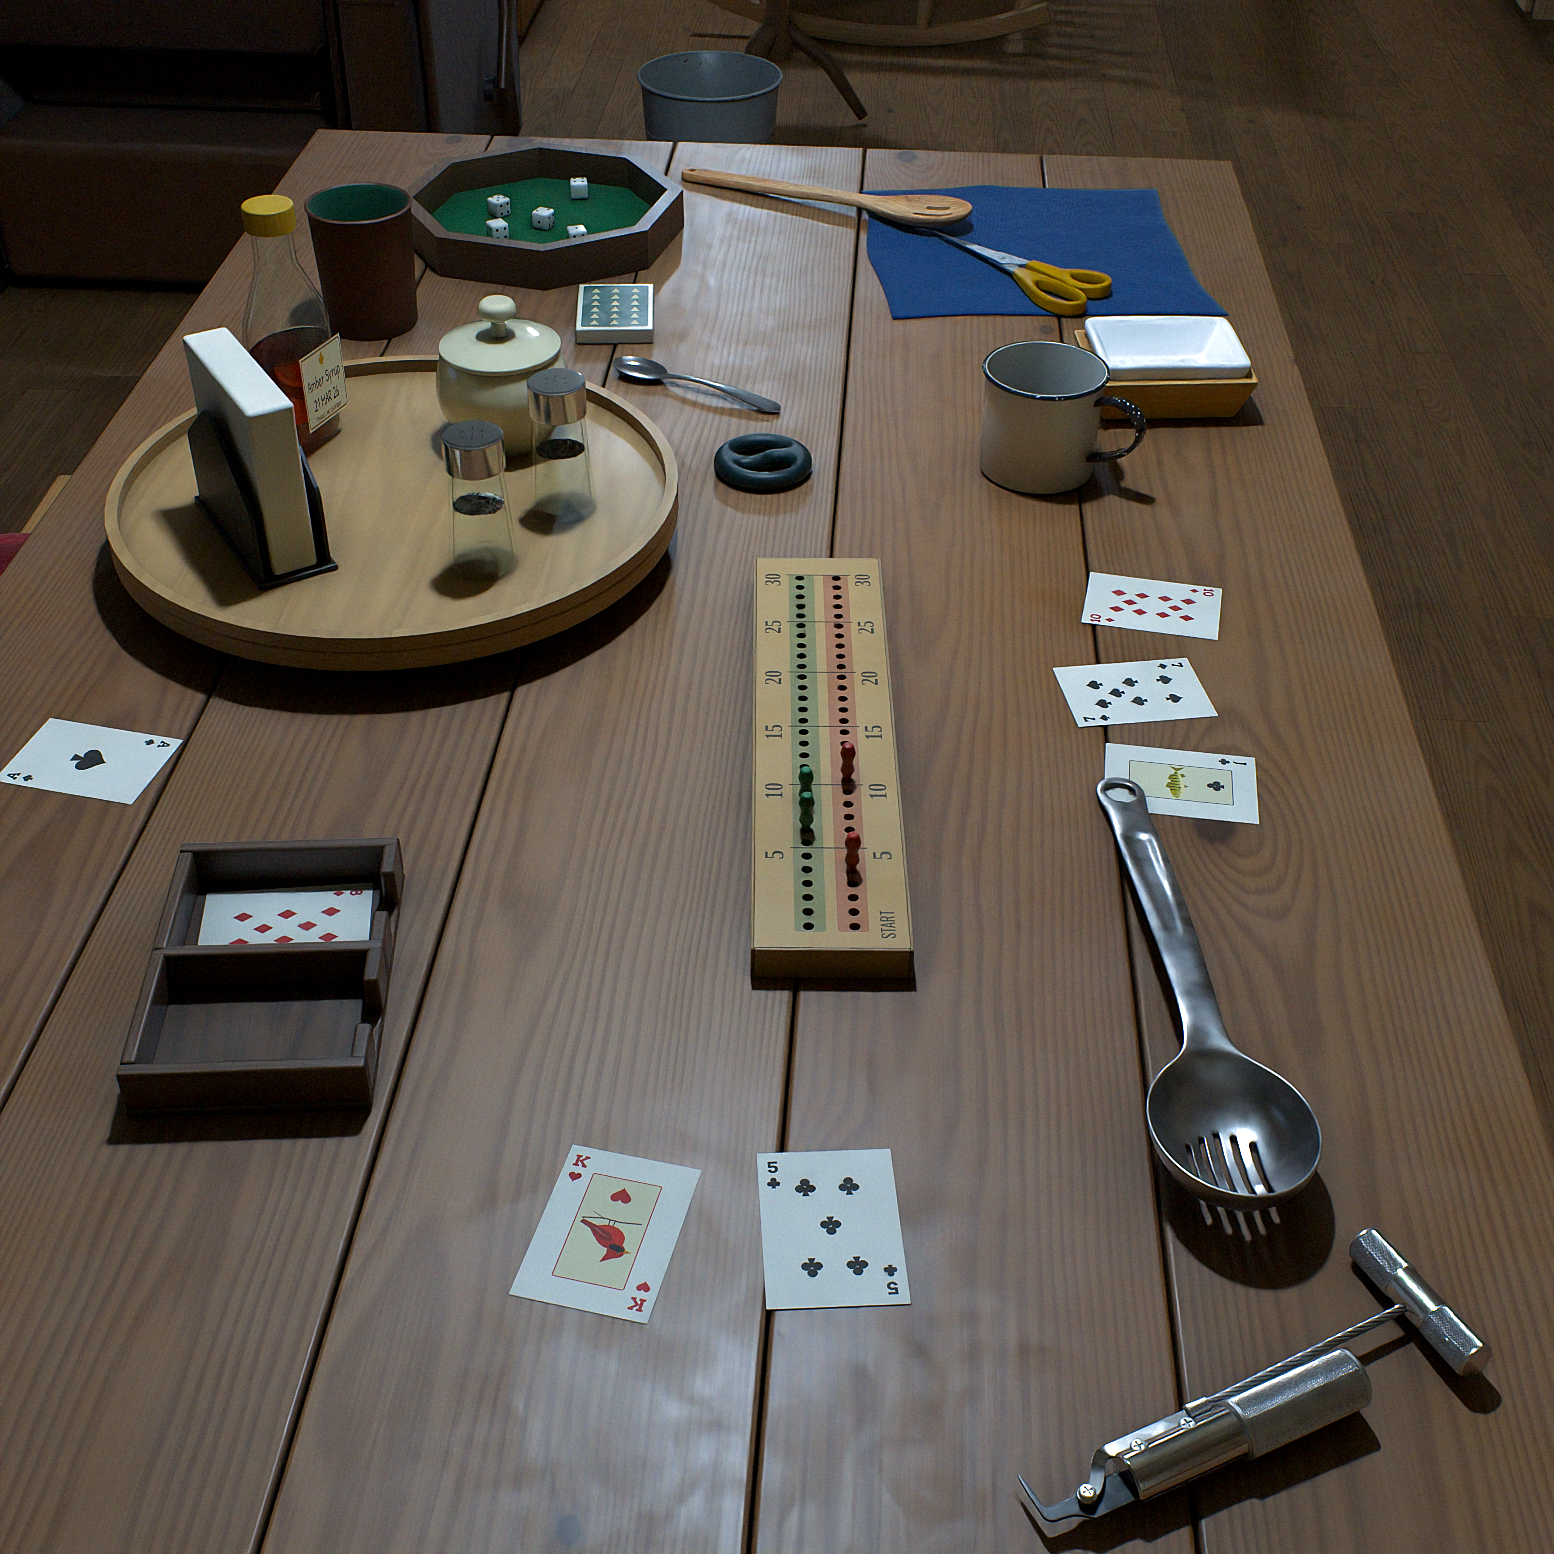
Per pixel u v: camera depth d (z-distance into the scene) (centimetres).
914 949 102.6
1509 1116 93.8
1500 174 393.5
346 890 104.8
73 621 126.0
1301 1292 85.5
